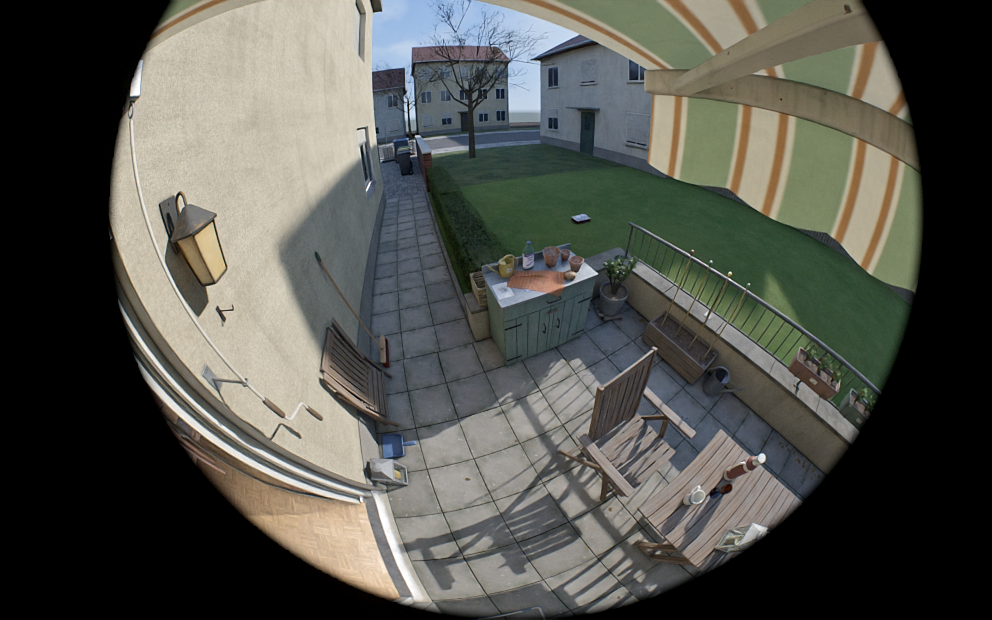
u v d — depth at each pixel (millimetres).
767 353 1195
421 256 3914
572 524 675
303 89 1369
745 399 1177
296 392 683
